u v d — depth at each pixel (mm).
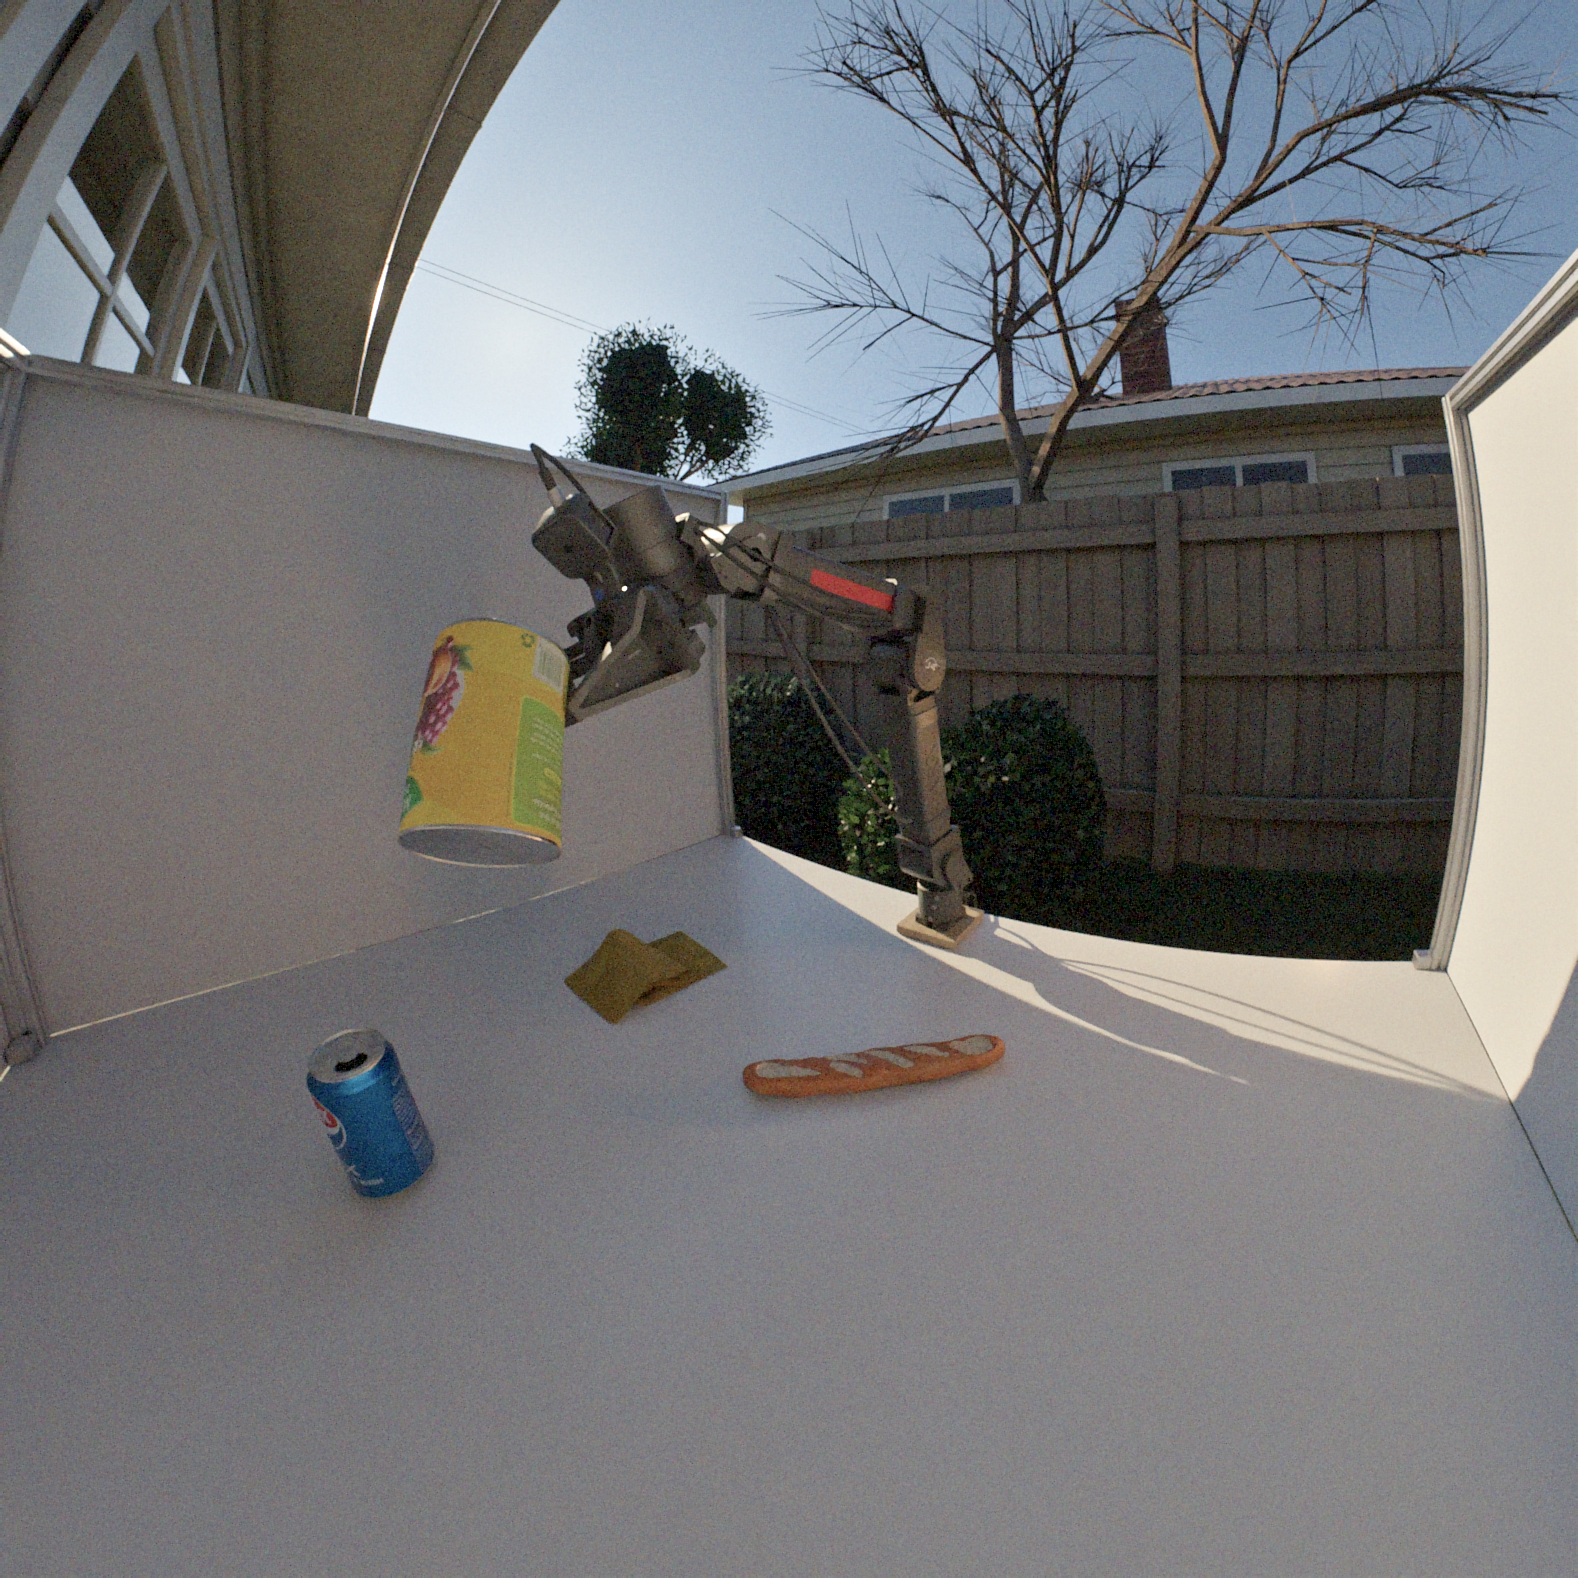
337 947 317
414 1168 149
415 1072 233
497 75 667
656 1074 333
